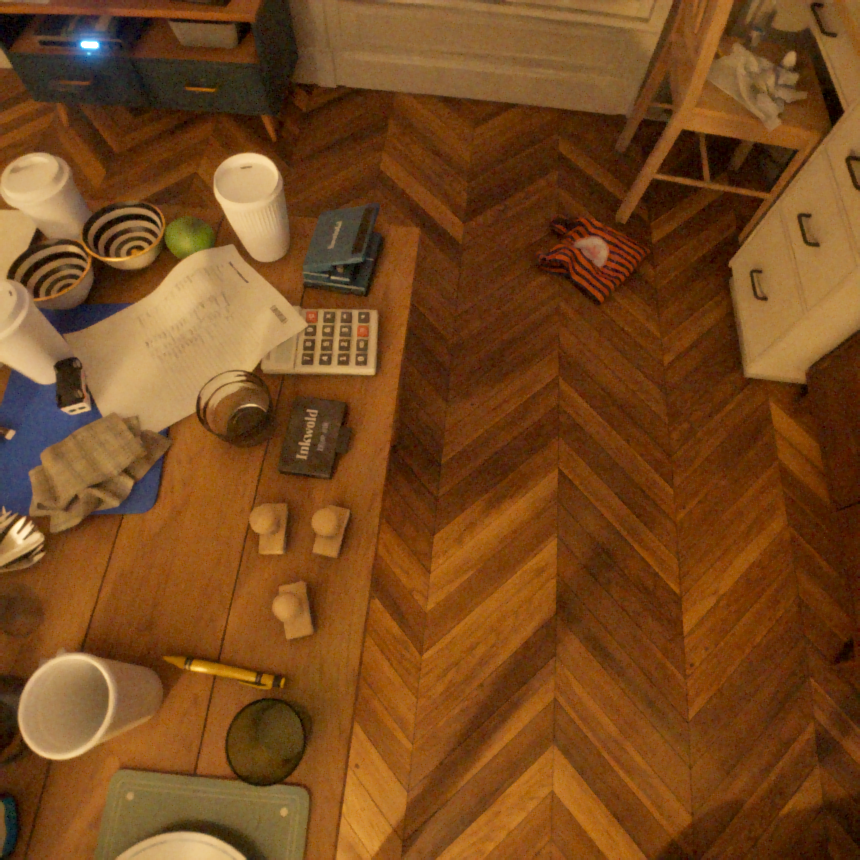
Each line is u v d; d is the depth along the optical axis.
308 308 0.782
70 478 0.630
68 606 0.608
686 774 1.210
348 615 0.618
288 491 0.673
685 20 1.474
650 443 1.539
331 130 1.999
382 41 1.934
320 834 0.531
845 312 1.277
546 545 1.412
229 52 1.686
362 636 0.610
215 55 1.678
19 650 0.586
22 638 0.591
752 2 1.675
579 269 1.756
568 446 1.525
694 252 1.830
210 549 0.641
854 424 1.287
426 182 1.908
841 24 1.247
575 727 1.243
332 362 0.730
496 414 1.556
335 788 0.548
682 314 1.724
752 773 1.213
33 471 0.657
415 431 1.525
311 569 0.637
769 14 1.643
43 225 0.729
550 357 1.639
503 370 1.615
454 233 1.818
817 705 1.275
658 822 1.171
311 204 1.848
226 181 0.706
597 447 1.528
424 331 1.658
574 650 1.311
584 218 1.792
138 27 1.703
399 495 1.450
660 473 1.504
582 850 1.144
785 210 1.445
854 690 1.291
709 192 1.951
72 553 0.631
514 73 1.992
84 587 0.617
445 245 1.796
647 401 1.592
